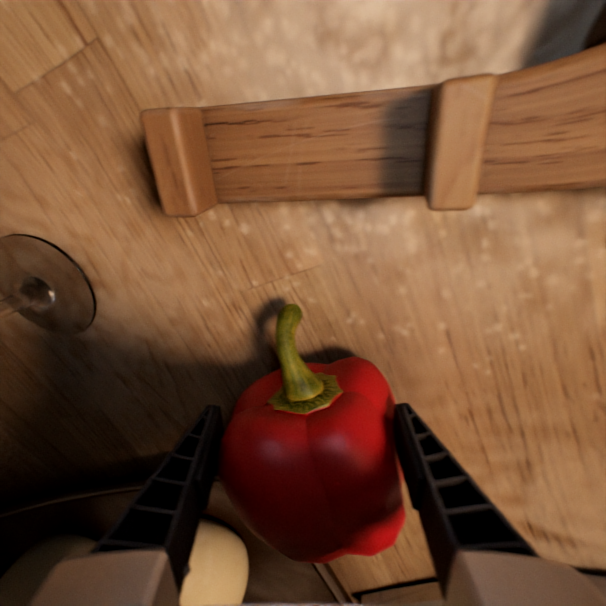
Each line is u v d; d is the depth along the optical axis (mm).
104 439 251
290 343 144
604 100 92
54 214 169
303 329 171
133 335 197
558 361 151
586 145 96
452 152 87
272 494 117
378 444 125
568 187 102
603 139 95
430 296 149
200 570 233
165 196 108
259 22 117
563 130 96
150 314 187
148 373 209
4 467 294
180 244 163
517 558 86
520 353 153
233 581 241
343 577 272
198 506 116
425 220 135
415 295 151
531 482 187
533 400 163
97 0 125
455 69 112
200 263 165
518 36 107
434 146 88
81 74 137
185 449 125
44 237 177
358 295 156
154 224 161
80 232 171
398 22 110
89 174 156
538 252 132
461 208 93
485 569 84
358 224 141
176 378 206
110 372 216
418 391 174
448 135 85
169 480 109
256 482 117
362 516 123
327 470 120
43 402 245
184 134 101
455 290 146
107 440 251
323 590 284
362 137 106
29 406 250
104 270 179
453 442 185
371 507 122
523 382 160
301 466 119
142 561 86
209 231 157
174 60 127
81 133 148
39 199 167
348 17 112
